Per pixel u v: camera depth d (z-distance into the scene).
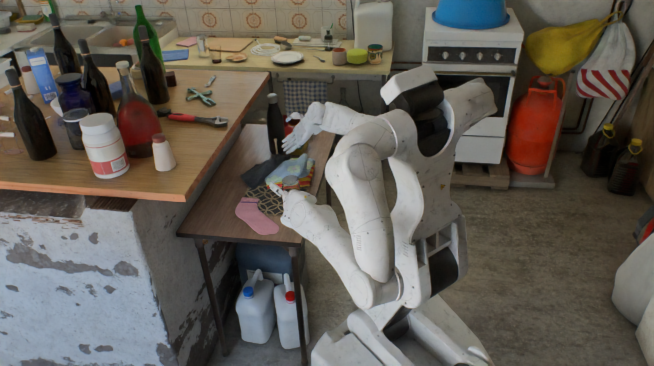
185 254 1.819
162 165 1.527
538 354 2.076
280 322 2.056
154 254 1.589
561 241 2.649
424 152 1.204
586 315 2.236
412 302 1.362
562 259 2.537
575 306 2.280
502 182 3.026
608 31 2.879
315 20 3.197
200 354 2.016
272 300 2.181
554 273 2.457
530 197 2.983
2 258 1.639
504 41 2.609
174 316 1.759
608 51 2.876
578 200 2.942
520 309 2.277
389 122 1.127
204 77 2.165
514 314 2.254
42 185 1.502
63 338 1.838
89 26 3.336
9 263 1.647
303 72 2.873
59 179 1.521
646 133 3.005
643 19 2.886
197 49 3.156
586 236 2.675
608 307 2.269
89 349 1.852
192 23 3.347
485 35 2.596
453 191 3.062
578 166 3.244
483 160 3.010
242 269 2.239
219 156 2.080
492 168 3.061
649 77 3.012
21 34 3.217
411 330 1.750
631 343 2.105
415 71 1.189
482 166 3.246
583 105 3.204
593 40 2.840
